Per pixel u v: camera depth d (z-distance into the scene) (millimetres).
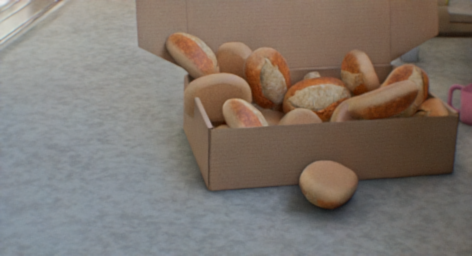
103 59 2016
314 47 1608
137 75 1904
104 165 1442
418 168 1410
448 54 2088
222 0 1568
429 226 1251
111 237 1209
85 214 1274
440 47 2145
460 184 1388
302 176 1278
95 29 2270
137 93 1790
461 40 2209
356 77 1443
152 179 1392
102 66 1964
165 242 1197
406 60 2025
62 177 1395
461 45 2165
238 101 1370
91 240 1200
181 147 1520
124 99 1754
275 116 1501
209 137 1324
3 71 1920
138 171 1421
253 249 1182
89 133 1577
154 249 1178
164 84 1848
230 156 1338
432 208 1306
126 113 1678
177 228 1236
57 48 2098
